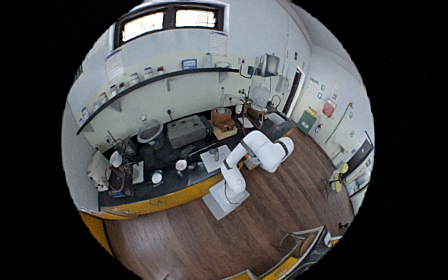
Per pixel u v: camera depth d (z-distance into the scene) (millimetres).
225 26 394
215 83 857
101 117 338
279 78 1167
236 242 700
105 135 456
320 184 1089
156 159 668
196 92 836
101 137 418
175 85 677
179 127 757
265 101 991
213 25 390
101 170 309
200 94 874
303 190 1137
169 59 473
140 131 759
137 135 743
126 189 417
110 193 280
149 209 687
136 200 388
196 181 575
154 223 770
